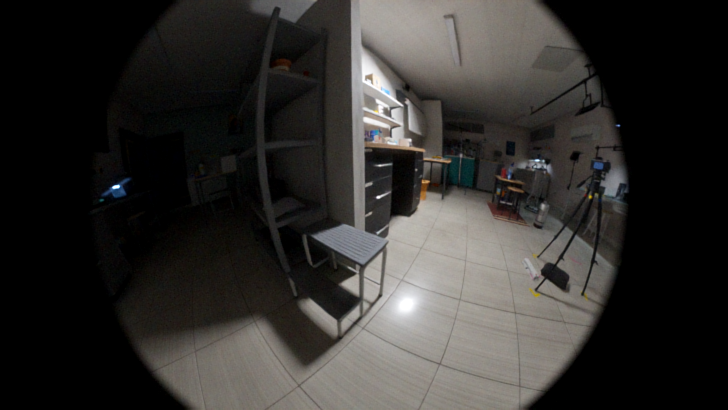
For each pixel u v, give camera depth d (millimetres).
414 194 1839
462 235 1360
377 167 1003
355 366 366
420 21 801
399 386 253
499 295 548
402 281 903
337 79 664
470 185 3319
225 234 1372
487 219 1629
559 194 1446
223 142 2761
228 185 3154
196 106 1768
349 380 297
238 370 216
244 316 522
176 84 772
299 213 798
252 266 966
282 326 537
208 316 407
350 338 519
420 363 341
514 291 512
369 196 988
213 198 2497
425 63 1767
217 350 255
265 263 1033
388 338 508
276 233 681
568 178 1111
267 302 674
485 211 1900
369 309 704
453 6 437
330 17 509
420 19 768
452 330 465
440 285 805
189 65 647
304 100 884
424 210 2106
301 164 1074
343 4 413
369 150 895
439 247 1227
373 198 1033
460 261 989
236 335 386
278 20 321
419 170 1868
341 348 461
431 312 618
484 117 3816
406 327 557
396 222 1784
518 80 1069
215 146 2595
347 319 638
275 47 543
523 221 1355
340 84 663
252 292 718
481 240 1204
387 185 1169
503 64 941
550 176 1851
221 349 271
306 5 591
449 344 393
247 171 3574
